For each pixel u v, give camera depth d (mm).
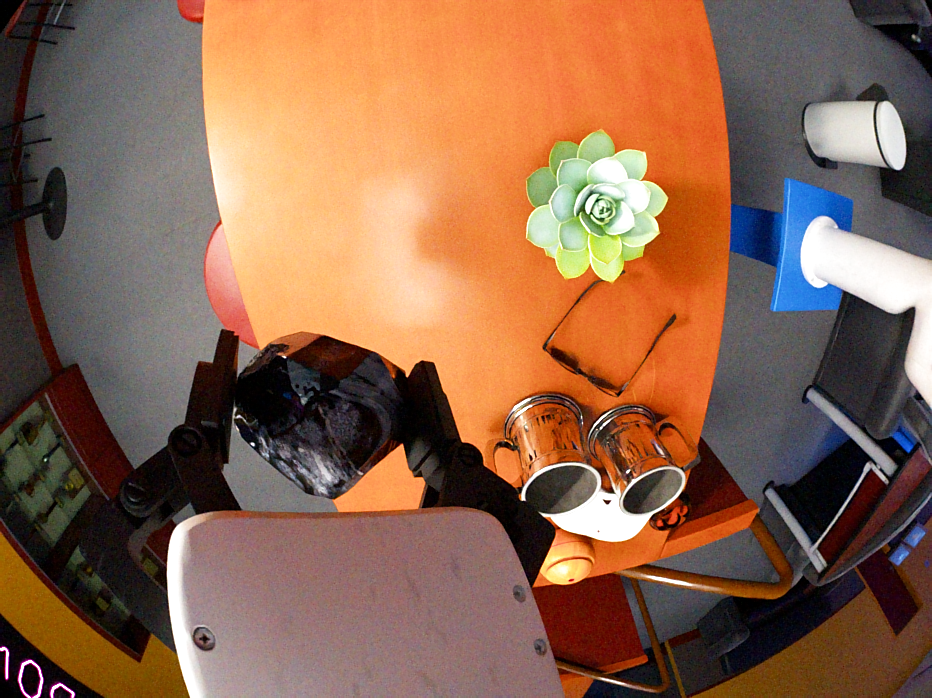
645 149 318
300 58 254
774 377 1342
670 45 258
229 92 257
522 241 361
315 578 63
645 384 447
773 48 689
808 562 1281
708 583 587
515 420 442
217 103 261
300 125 290
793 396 1409
